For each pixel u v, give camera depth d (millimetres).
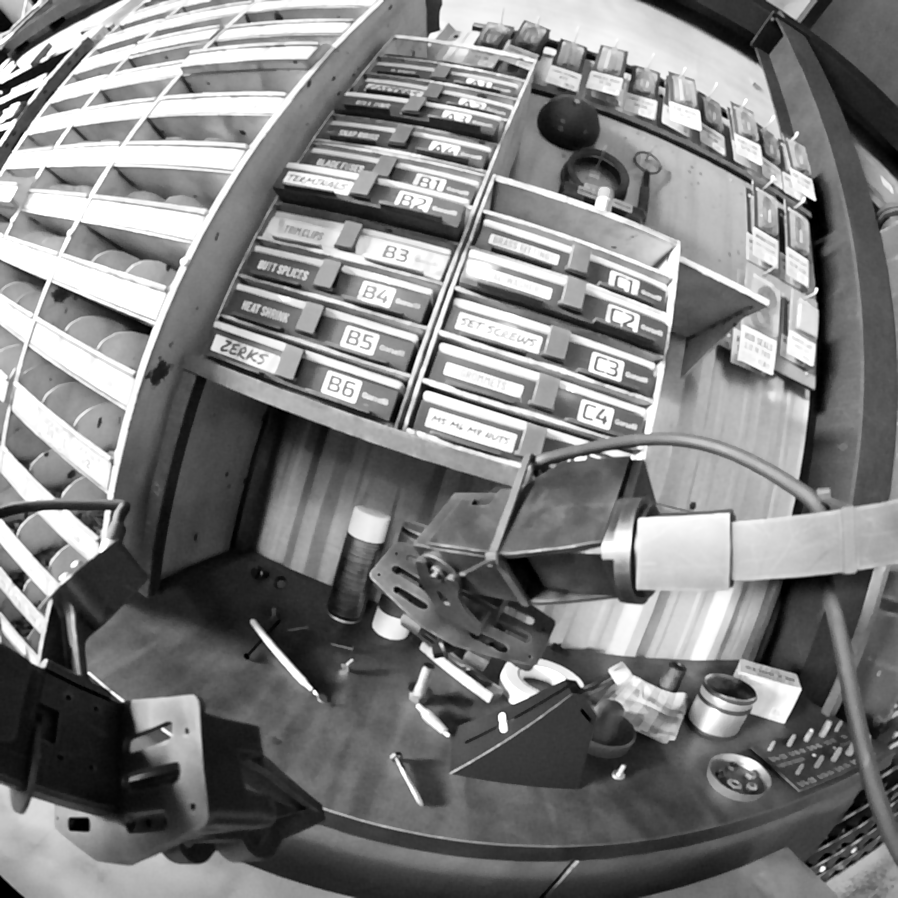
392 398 388
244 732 73
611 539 129
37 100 411
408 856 169
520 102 495
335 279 417
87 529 280
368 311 412
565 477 180
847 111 1282
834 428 703
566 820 196
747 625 648
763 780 213
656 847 160
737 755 265
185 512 439
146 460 345
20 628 255
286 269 417
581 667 533
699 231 751
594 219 465
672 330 687
